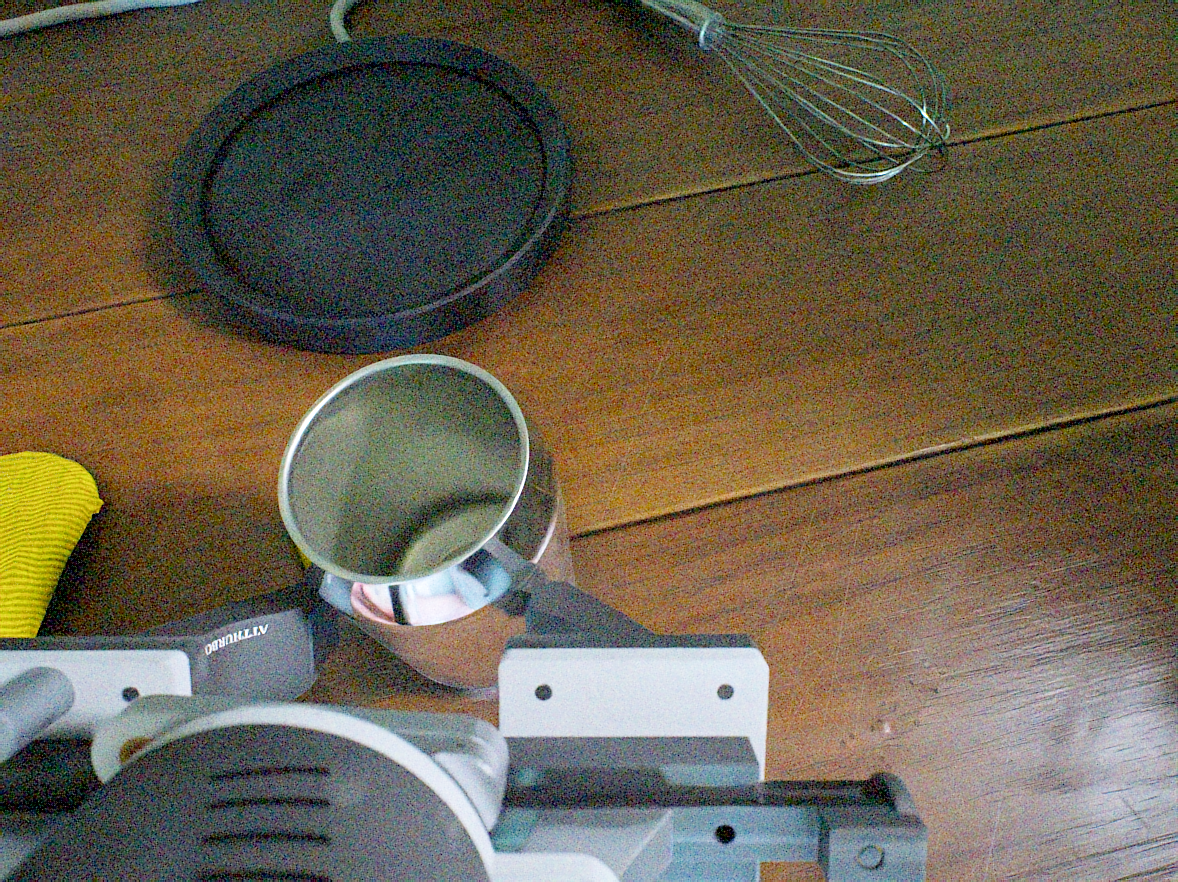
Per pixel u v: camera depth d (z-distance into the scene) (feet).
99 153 1.216
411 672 0.823
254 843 0.226
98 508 0.913
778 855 0.361
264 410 0.984
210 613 0.540
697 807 0.356
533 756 0.367
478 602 0.527
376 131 1.149
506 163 1.110
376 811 0.261
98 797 0.263
